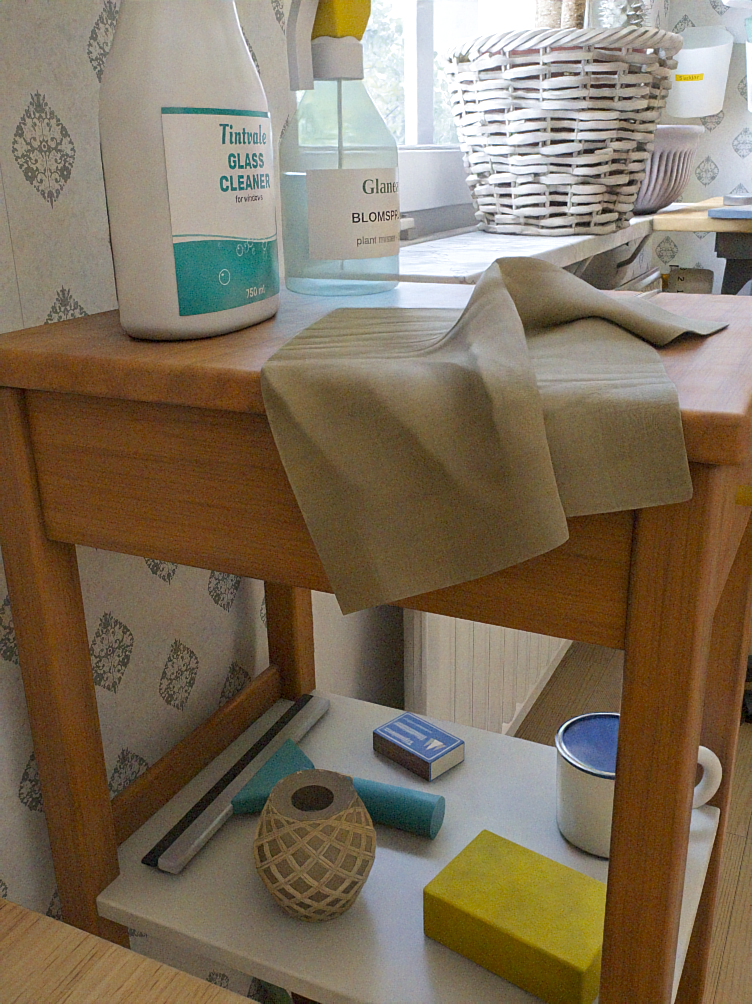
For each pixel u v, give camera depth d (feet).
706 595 1.116
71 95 1.743
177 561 1.480
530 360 1.151
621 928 1.311
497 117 3.535
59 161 1.738
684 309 1.672
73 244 1.796
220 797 2.052
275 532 1.379
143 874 1.896
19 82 1.635
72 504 1.540
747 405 1.047
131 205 1.391
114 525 1.514
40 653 1.660
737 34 5.918
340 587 1.243
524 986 1.609
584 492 1.090
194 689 2.347
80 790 1.757
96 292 1.866
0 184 1.628
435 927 1.706
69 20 1.715
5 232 1.651
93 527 1.536
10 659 1.793
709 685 1.975
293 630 2.413
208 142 1.398
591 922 1.615
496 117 3.538
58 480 1.537
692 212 4.706
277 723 2.329
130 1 1.361
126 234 1.410
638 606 1.151
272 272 1.616
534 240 3.513
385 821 1.993
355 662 3.161
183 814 2.066
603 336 1.321
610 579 1.177
